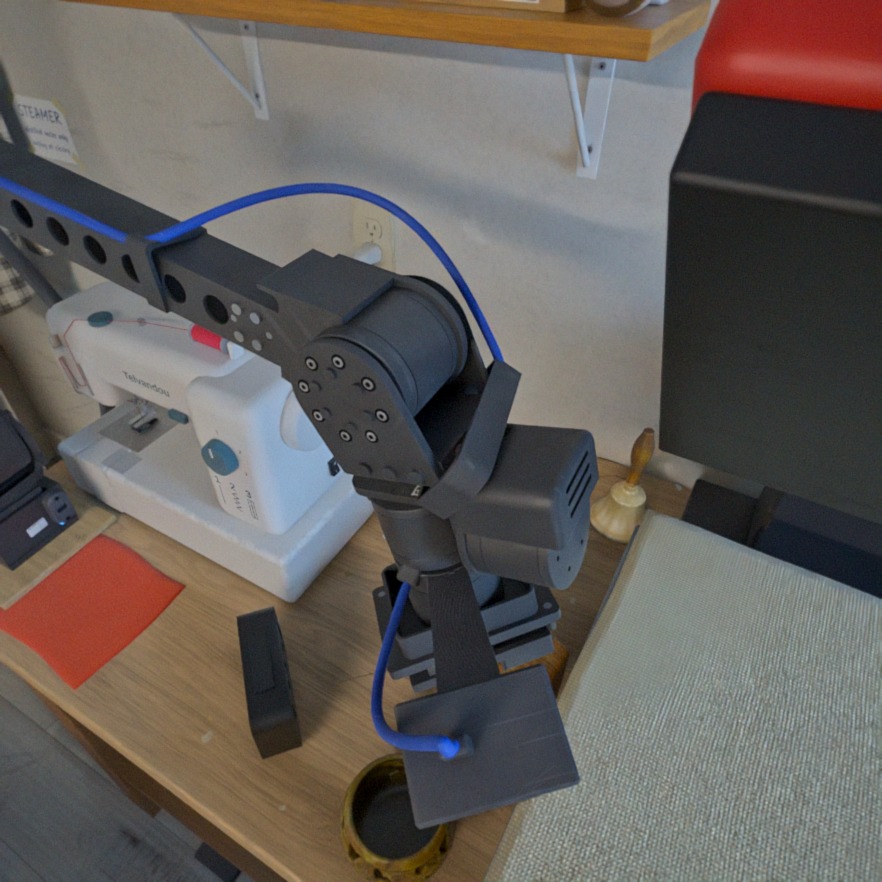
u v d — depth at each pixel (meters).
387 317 0.273
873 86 0.127
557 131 0.690
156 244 0.297
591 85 0.642
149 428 0.837
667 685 0.481
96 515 0.817
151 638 0.695
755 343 0.210
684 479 0.877
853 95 0.129
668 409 0.348
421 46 0.712
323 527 0.719
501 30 0.476
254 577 0.728
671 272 0.183
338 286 0.283
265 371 0.619
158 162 1.042
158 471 0.775
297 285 0.282
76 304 0.709
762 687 0.481
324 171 0.882
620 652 0.501
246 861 1.029
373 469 0.292
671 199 0.147
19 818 1.271
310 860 0.536
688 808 0.416
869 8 0.126
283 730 0.565
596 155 0.680
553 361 0.873
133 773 1.131
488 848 0.543
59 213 0.301
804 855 0.396
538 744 0.243
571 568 0.304
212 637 0.696
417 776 0.244
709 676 0.487
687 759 0.440
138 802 1.215
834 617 0.526
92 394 0.740
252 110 0.883
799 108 0.132
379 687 0.288
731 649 0.505
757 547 0.691
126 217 0.320
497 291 0.852
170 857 1.220
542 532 0.267
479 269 0.846
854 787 0.427
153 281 0.308
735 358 0.231
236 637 0.696
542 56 0.654
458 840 0.547
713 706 0.469
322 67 0.789
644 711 0.465
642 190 0.681
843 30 0.127
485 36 0.484
